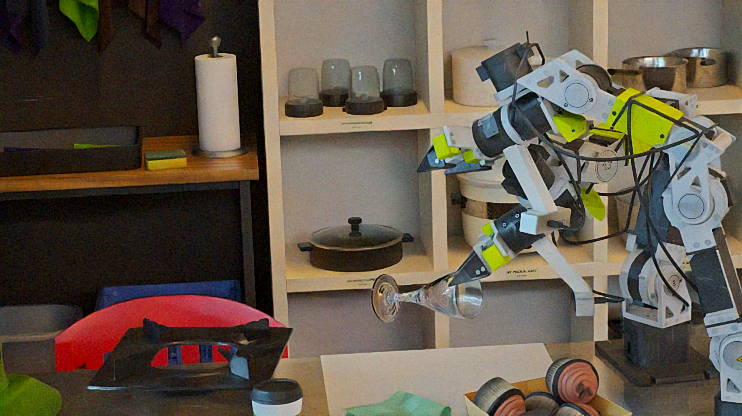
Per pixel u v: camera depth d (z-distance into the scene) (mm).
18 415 2329
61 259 4694
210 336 2542
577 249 4582
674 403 2459
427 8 4274
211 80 4327
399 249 4507
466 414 2436
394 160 4686
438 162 2346
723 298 2247
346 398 2511
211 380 2364
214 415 2472
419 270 4445
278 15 4570
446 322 4472
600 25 4317
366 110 4345
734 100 4388
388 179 4698
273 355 2453
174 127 4631
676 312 2570
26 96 4582
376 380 2578
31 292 4710
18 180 4198
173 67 4593
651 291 2546
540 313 4821
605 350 2651
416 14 4538
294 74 4610
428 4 4272
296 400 2249
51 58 4563
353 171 4685
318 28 4586
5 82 4569
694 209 2224
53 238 4679
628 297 2583
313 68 4610
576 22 4527
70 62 4569
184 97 4614
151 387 2339
